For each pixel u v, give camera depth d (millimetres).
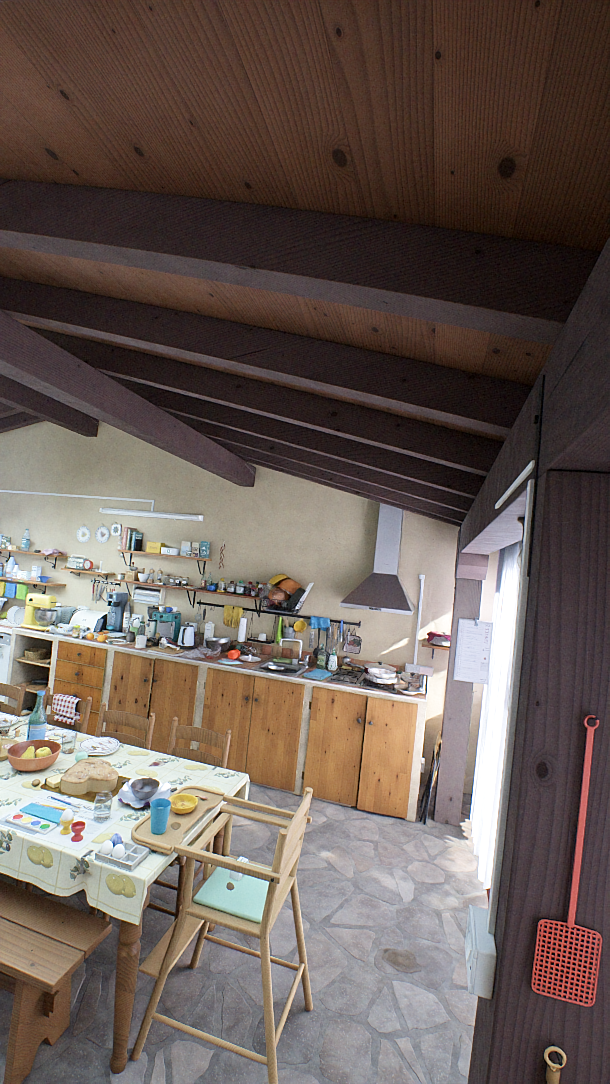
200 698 3956
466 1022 1856
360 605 3845
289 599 4532
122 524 5099
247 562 4675
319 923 2345
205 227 971
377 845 3093
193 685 3959
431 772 3650
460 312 845
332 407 2082
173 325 1655
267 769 3736
